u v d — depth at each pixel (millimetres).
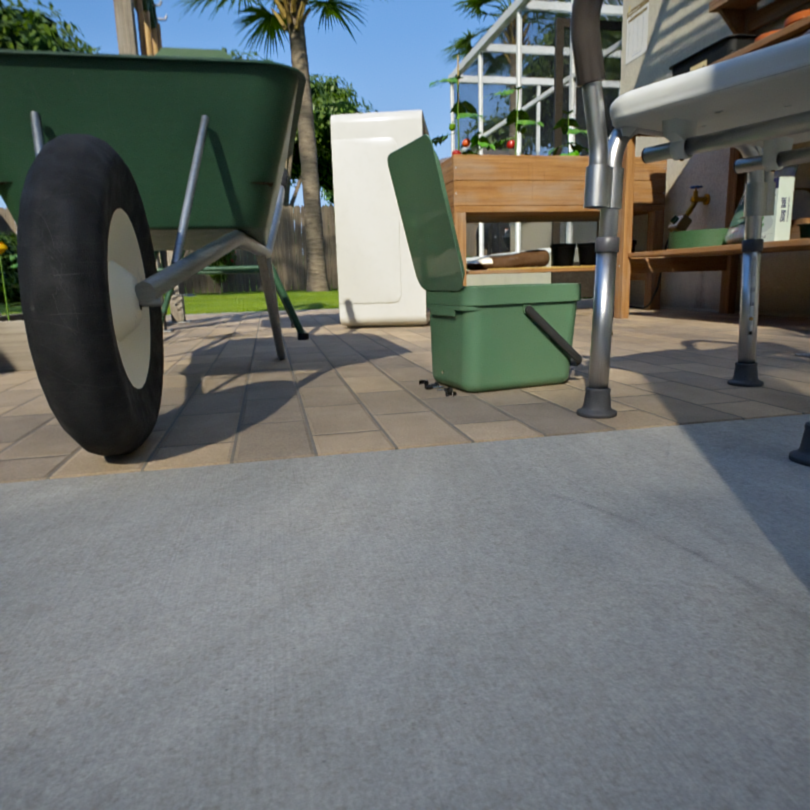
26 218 588
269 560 472
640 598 401
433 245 1107
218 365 1616
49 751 284
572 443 772
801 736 279
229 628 381
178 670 341
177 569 462
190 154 989
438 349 1199
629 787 254
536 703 306
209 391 1227
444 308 1141
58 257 582
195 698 317
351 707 307
